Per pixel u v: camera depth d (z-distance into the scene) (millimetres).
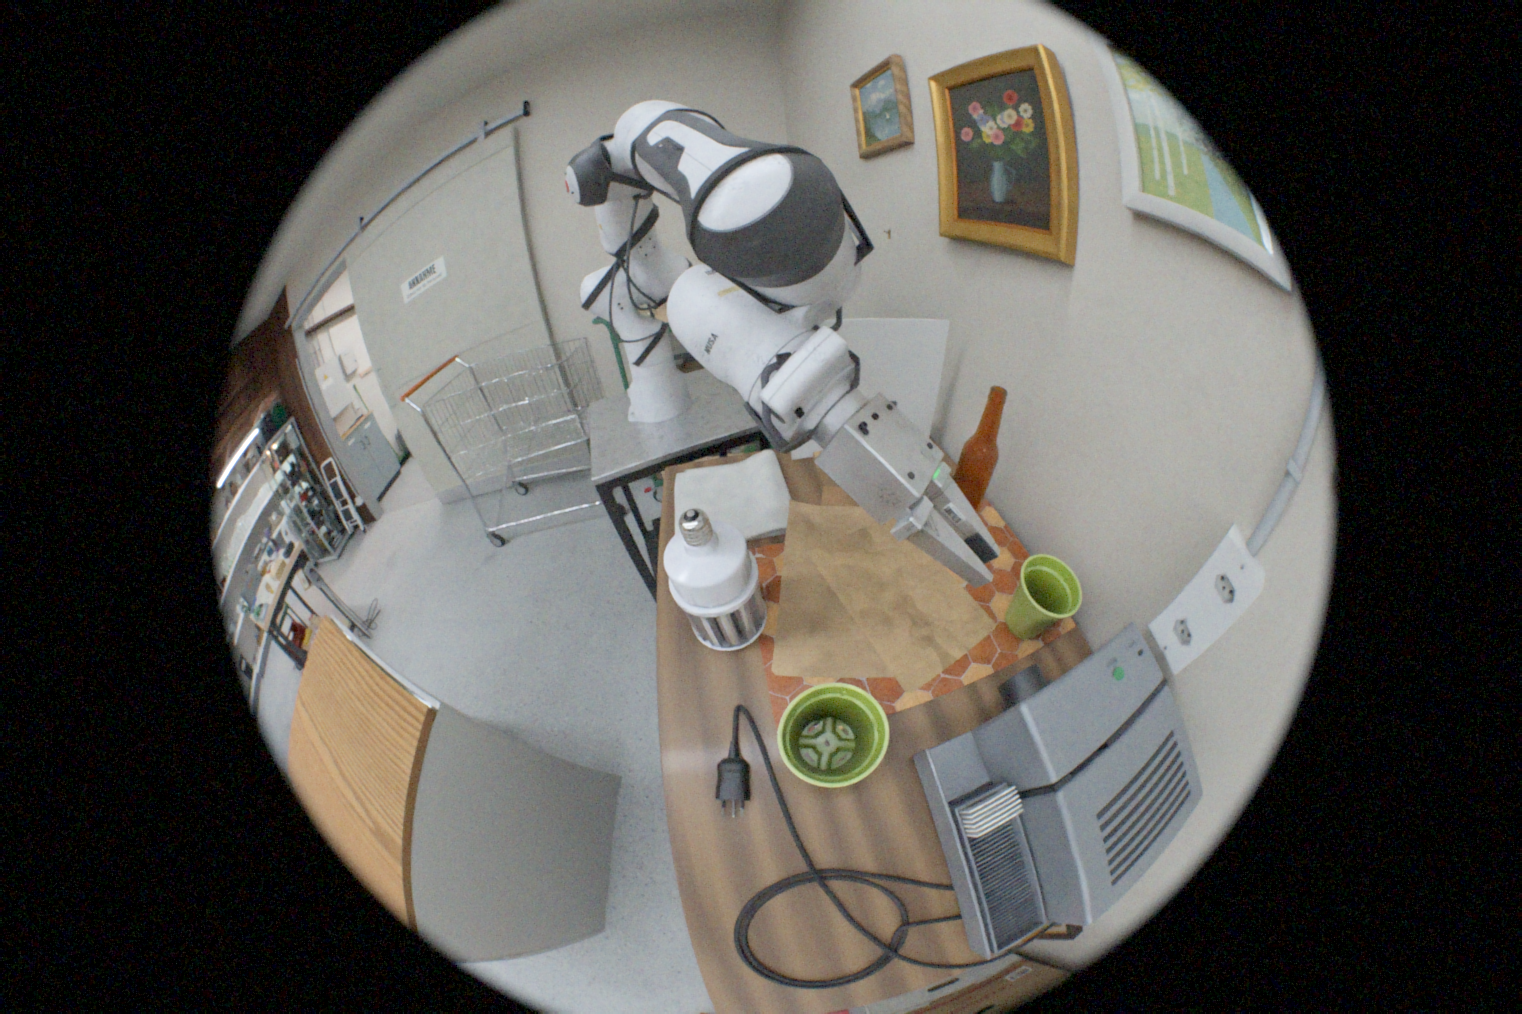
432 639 1104
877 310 877
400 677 316
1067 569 334
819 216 152
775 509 545
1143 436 245
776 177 136
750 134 1065
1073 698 192
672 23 446
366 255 626
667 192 282
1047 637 351
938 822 205
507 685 1009
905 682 344
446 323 1206
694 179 160
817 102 693
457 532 1695
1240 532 108
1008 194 302
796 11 362
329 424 1167
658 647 401
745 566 335
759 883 190
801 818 245
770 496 573
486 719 877
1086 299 273
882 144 504
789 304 254
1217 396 125
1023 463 482
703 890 181
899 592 435
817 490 606
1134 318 211
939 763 255
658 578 483
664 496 619
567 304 1461
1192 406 164
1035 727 186
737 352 260
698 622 355
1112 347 260
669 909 465
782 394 206
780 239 158
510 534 1664
